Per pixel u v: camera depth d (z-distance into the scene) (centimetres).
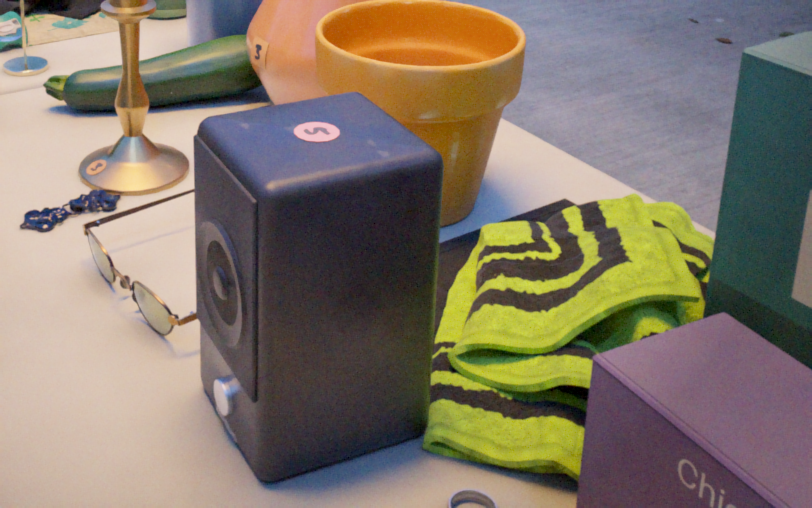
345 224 50.4
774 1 361.2
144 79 93.8
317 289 50.9
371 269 51.8
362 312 52.4
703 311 60.9
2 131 91.2
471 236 75.6
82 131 91.3
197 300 58.0
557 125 269.6
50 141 89.5
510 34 77.7
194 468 54.7
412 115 71.1
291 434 52.8
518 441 54.9
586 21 341.8
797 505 36.3
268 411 52.0
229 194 51.5
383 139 53.0
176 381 61.0
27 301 68.2
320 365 52.3
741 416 40.4
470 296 66.0
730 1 361.0
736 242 55.5
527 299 62.1
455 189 75.3
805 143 51.4
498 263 64.1
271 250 49.3
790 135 52.0
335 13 80.2
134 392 60.1
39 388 60.4
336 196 49.8
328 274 50.9
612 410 43.1
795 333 53.5
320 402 52.9
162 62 94.8
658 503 41.4
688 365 43.2
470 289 66.9
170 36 112.7
